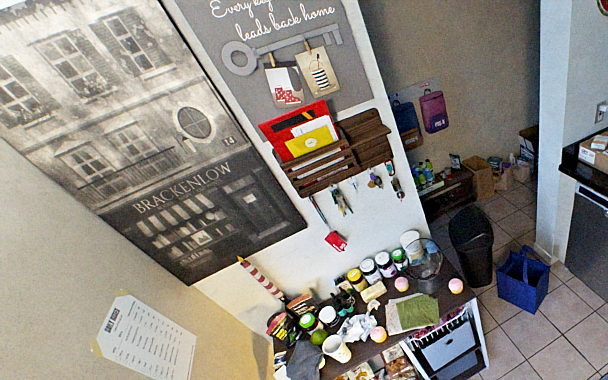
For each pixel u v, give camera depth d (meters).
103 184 0.693
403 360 1.433
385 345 1.110
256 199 0.925
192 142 0.749
